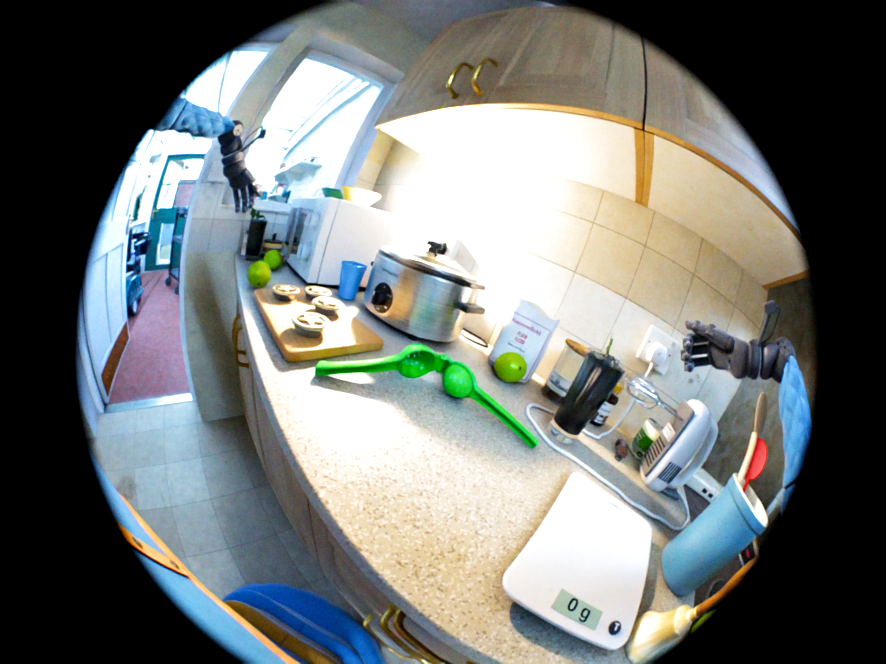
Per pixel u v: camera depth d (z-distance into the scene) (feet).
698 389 1.231
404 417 1.016
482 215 2.318
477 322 2.492
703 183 0.564
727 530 0.245
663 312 1.412
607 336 1.739
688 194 0.774
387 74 2.174
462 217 2.467
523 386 1.768
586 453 1.207
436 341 1.954
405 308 1.689
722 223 0.687
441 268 1.605
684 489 1.079
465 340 2.238
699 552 0.315
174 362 3.235
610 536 0.603
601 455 1.230
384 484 0.681
